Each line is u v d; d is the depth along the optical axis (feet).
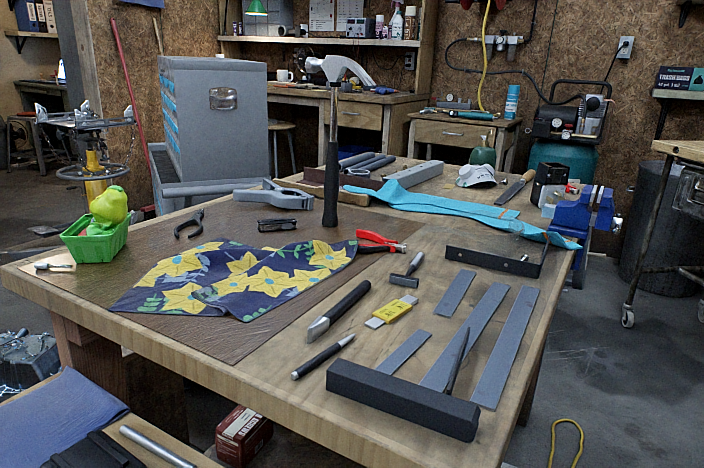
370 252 2.688
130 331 1.906
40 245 9.130
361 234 2.906
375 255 2.678
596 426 5.163
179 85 4.288
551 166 3.551
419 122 9.376
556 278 2.499
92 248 2.383
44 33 14.985
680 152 6.038
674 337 6.935
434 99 10.277
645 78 8.565
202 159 4.595
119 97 10.265
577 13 8.799
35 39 15.492
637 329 7.102
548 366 6.148
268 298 2.153
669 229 7.785
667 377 6.031
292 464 3.638
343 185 3.986
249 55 12.832
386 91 9.611
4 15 14.612
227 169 4.728
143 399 3.645
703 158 5.722
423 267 2.562
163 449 2.106
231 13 12.270
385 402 1.493
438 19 10.080
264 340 1.848
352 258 2.580
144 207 10.375
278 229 2.985
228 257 2.427
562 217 3.144
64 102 14.236
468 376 1.696
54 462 1.833
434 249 2.809
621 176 9.207
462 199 3.836
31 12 14.570
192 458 2.117
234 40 11.882
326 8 11.284
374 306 2.142
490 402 1.557
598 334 6.926
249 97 4.578
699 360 6.413
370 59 11.114
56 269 2.353
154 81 10.926
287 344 1.837
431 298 2.235
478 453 1.366
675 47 8.224
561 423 5.184
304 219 3.207
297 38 10.958
